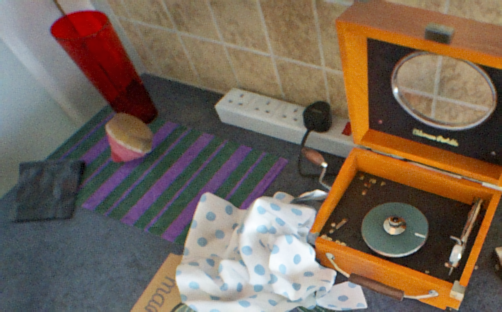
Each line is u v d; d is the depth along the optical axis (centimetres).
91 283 53.7
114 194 60.9
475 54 35.6
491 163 50.6
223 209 55.8
